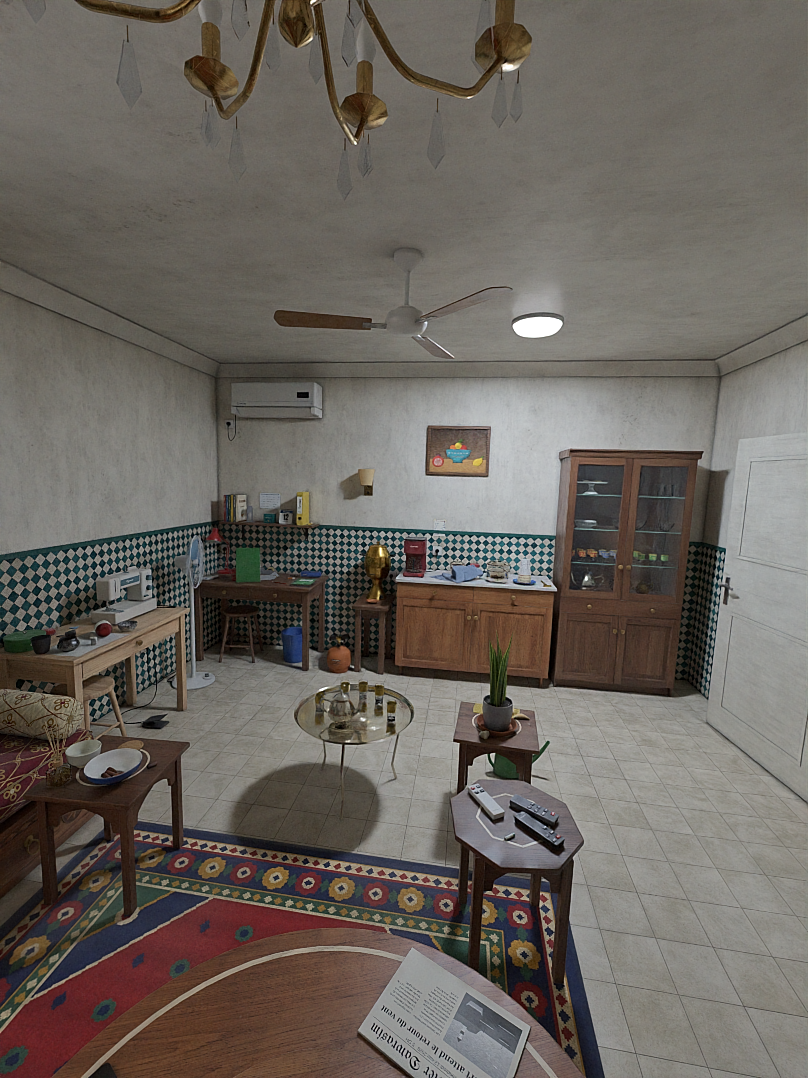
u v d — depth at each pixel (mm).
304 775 2682
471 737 2279
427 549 4366
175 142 1457
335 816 2366
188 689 3684
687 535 3629
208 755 2845
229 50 1135
